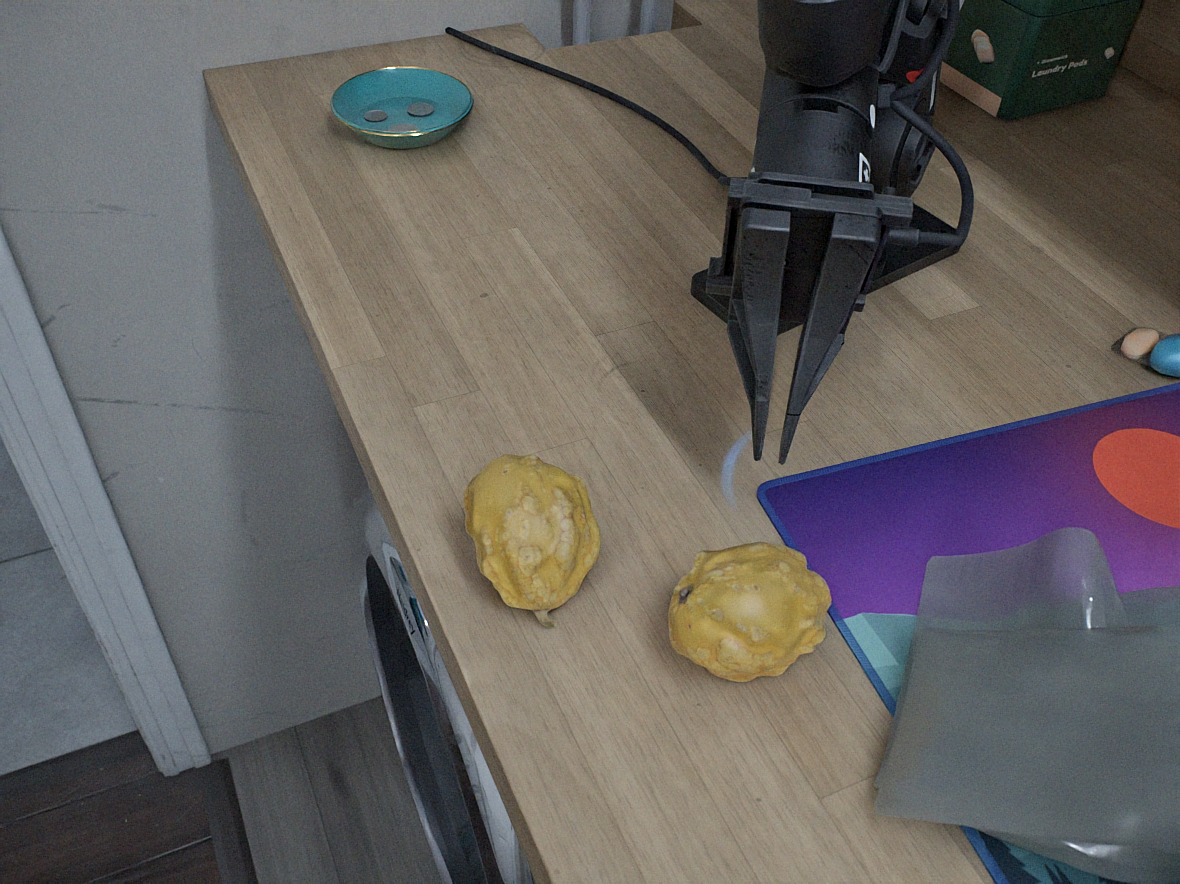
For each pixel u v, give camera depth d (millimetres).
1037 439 623
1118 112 925
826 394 647
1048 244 774
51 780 1507
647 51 972
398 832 1476
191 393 1124
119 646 1305
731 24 1021
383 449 598
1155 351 664
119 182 946
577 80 914
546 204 784
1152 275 751
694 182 814
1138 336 678
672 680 499
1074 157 866
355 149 828
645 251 746
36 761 1529
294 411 1198
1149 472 607
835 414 635
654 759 470
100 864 1428
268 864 1437
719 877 434
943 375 664
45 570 1769
